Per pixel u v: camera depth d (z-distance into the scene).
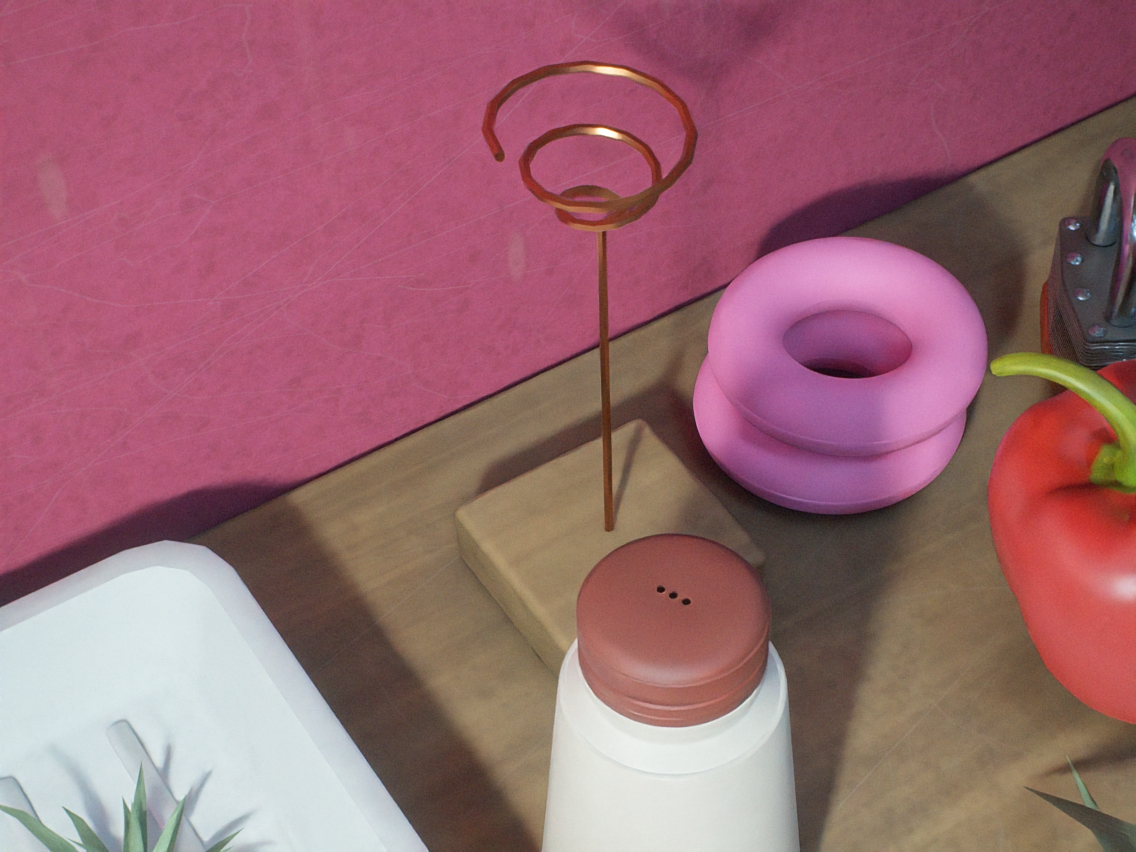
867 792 0.510
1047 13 0.634
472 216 0.554
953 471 0.577
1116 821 0.472
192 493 0.563
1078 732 0.520
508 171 0.550
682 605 0.407
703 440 0.573
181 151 0.487
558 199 0.437
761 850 0.444
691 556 0.415
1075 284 0.578
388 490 0.576
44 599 0.508
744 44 0.569
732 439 0.562
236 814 0.506
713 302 0.621
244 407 0.553
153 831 0.503
